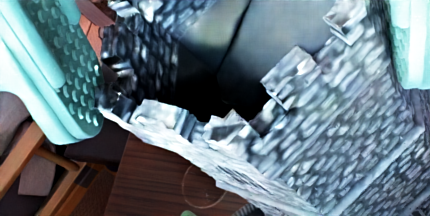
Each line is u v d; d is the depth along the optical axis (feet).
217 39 0.641
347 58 0.415
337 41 0.420
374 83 0.471
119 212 2.324
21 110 4.629
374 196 0.596
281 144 0.435
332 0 0.571
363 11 0.393
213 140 0.406
